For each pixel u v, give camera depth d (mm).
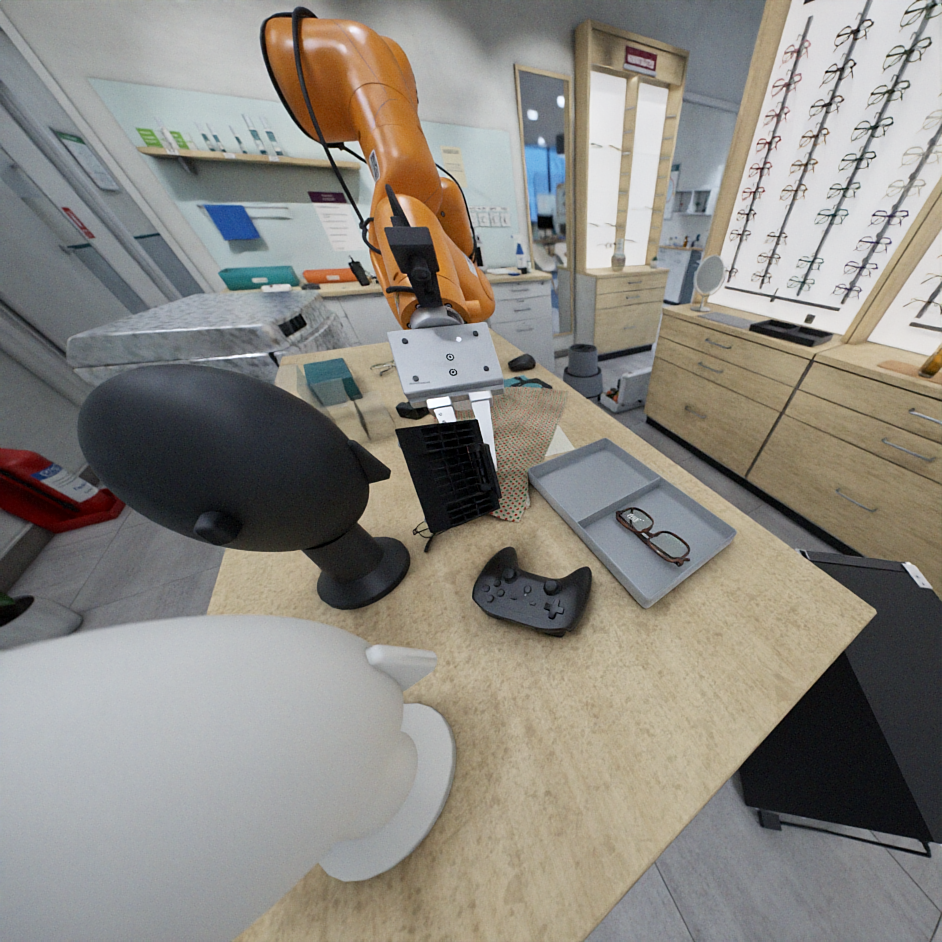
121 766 78
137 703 84
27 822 68
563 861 233
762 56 1268
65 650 86
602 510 475
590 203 2723
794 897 759
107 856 75
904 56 1020
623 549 446
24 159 2623
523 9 1896
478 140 2137
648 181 2862
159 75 1459
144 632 98
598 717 299
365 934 208
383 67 333
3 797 67
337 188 1943
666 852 810
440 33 1793
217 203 1751
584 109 2223
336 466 275
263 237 1910
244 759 96
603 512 482
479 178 2260
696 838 829
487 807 253
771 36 1241
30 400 1713
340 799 129
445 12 1759
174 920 87
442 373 304
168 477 210
